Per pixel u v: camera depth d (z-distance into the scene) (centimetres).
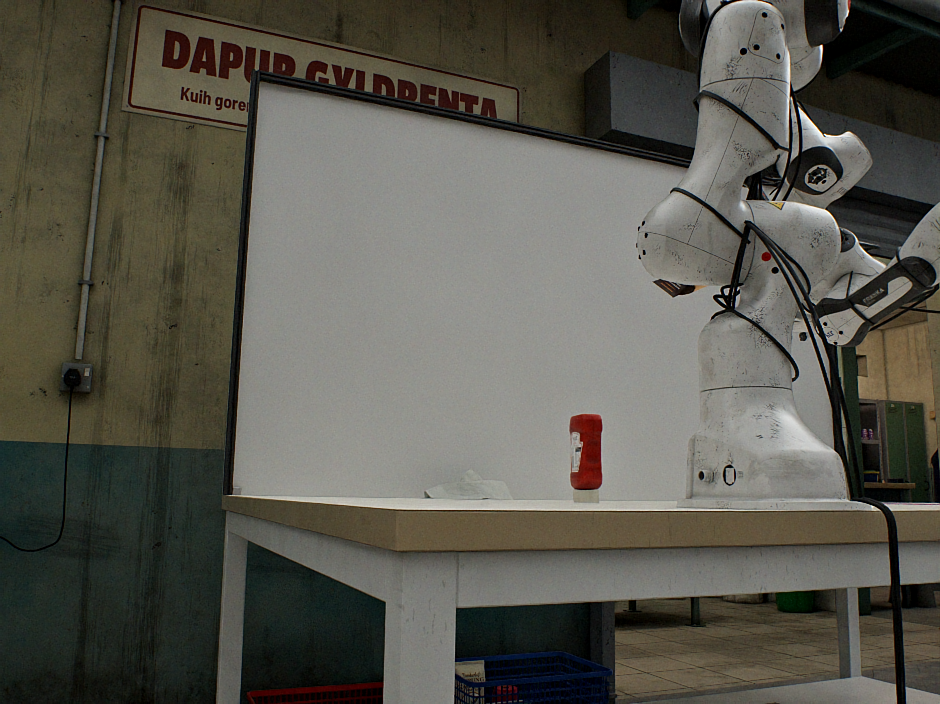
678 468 229.4
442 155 215.4
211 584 252.3
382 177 207.7
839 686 224.4
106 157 259.3
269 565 260.1
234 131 277.5
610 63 321.8
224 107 277.0
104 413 247.6
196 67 275.2
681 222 96.6
